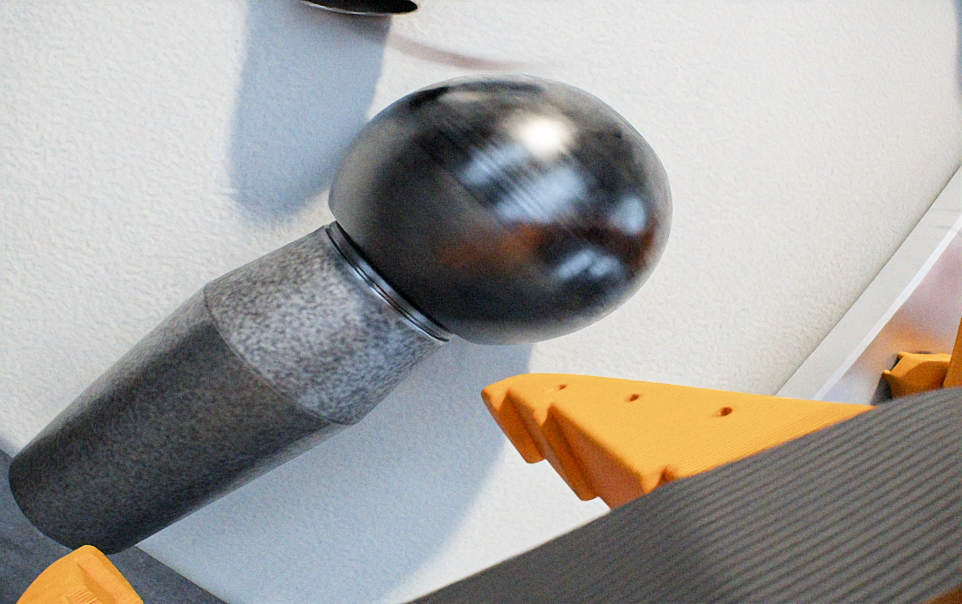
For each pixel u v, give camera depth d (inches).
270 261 4.77
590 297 4.42
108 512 4.79
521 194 3.95
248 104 5.52
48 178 5.29
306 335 4.49
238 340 4.46
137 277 5.72
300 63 5.51
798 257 7.14
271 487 6.55
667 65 6.22
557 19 5.87
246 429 4.61
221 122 5.51
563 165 4.00
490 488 7.09
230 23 5.27
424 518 7.03
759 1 6.22
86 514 4.77
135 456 4.62
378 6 5.32
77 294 5.63
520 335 4.66
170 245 5.71
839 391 7.01
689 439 1.99
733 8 6.19
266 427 4.64
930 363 6.63
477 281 4.17
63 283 5.57
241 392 4.49
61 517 4.78
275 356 4.46
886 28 6.62
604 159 4.11
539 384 2.88
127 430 4.60
